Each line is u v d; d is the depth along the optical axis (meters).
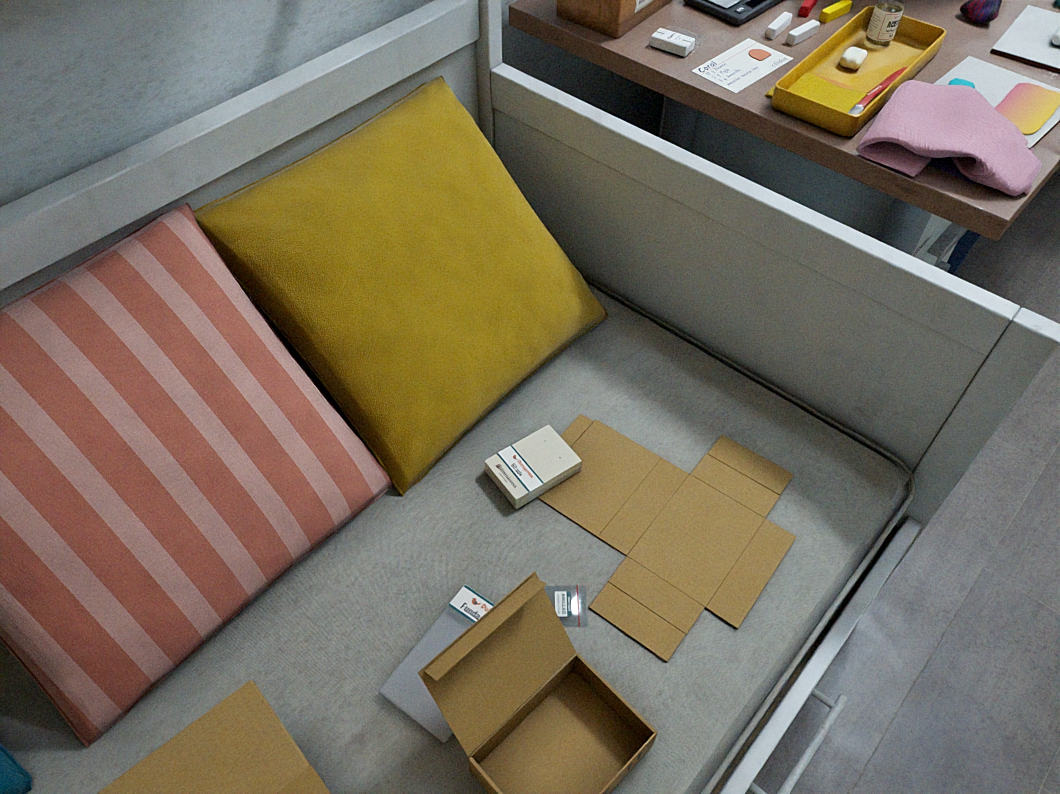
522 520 1.020
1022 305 1.911
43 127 0.844
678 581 0.968
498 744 0.850
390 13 1.100
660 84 1.142
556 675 0.858
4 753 0.821
